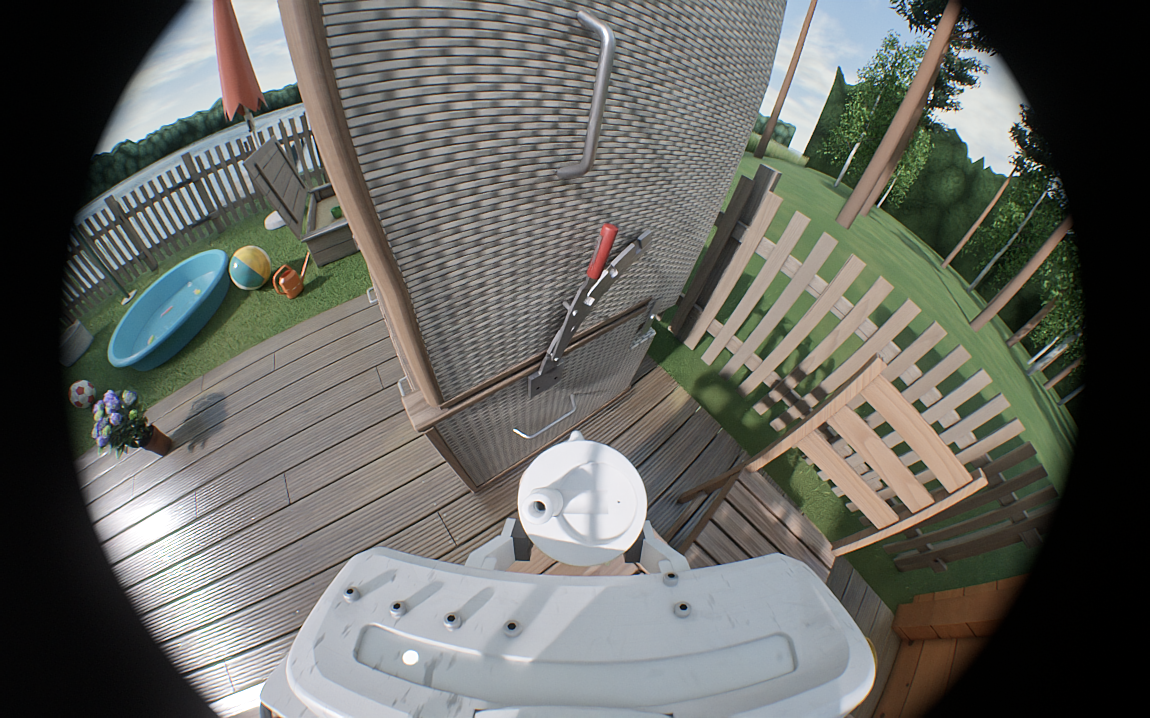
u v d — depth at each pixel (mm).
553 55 204
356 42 111
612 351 830
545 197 332
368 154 178
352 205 197
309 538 681
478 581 88
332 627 52
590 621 73
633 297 688
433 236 274
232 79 867
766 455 617
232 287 1351
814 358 947
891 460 384
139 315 874
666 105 327
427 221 258
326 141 149
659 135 364
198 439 717
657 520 955
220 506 608
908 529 675
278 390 1011
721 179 566
